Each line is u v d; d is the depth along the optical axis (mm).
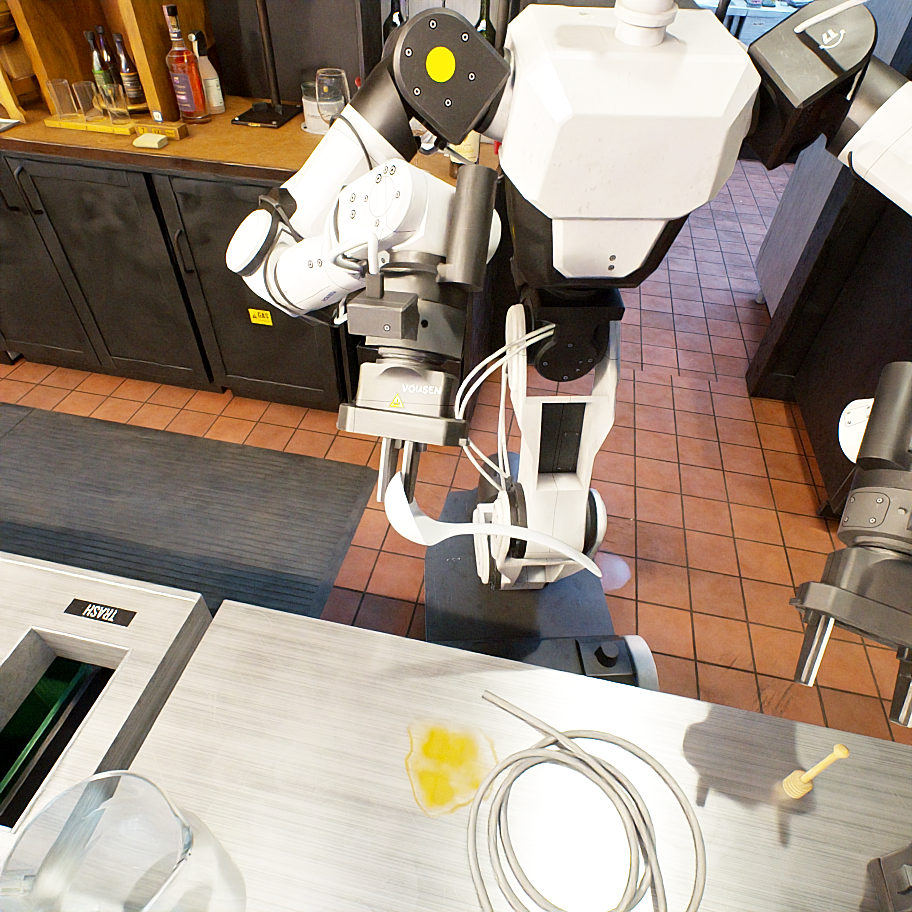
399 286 501
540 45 615
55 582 782
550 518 1037
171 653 730
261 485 1962
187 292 1912
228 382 2151
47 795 604
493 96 642
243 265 667
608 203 691
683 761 647
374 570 1741
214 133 1735
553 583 1525
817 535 1887
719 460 2119
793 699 1503
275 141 1701
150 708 705
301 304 660
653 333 2703
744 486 2031
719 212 3728
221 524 1841
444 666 716
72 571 796
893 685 1537
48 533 1796
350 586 1700
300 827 591
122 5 1564
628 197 687
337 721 666
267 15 1732
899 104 628
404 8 1720
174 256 1853
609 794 615
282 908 545
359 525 1859
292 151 1645
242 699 680
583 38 624
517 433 2189
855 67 628
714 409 2325
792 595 1724
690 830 600
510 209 803
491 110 665
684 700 695
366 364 529
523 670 715
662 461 2107
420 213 488
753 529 1896
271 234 663
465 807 608
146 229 1782
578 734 656
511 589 1420
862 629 507
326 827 592
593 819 604
